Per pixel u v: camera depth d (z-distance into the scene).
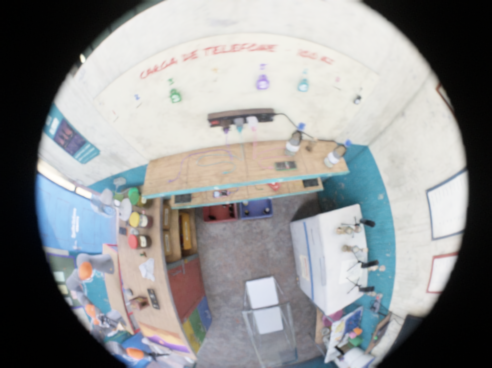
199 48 0.191
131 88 0.213
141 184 0.922
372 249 0.753
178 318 0.546
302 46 0.203
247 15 0.113
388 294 0.380
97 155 0.394
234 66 0.276
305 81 0.336
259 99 0.419
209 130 0.541
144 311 0.489
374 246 0.735
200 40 0.166
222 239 1.598
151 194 0.553
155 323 0.458
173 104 0.357
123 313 0.403
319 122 0.553
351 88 0.323
